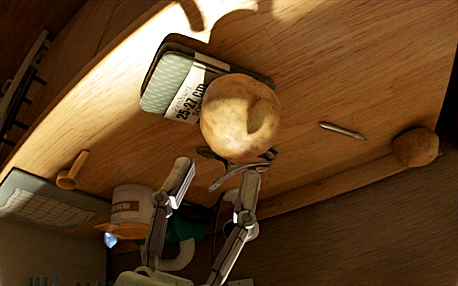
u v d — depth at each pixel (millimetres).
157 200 151
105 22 374
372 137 417
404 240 427
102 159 356
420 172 460
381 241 451
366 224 481
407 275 395
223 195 504
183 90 230
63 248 699
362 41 233
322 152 436
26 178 354
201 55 214
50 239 671
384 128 395
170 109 251
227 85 188
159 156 372
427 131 374
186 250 535
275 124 197
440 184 427
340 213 521
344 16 206
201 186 488
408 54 252
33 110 445
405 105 344
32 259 590
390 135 421
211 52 227
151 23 191
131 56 215
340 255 483
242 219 145
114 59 214
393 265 418
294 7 196
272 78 267
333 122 358
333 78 278
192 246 545
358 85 293
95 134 303
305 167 481
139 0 314
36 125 276
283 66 254
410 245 416
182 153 374
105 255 834
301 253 528
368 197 502
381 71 275
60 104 247
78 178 396
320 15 204
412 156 387
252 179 168
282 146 397
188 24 198
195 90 232
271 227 591
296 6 195
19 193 396
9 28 829
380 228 463
